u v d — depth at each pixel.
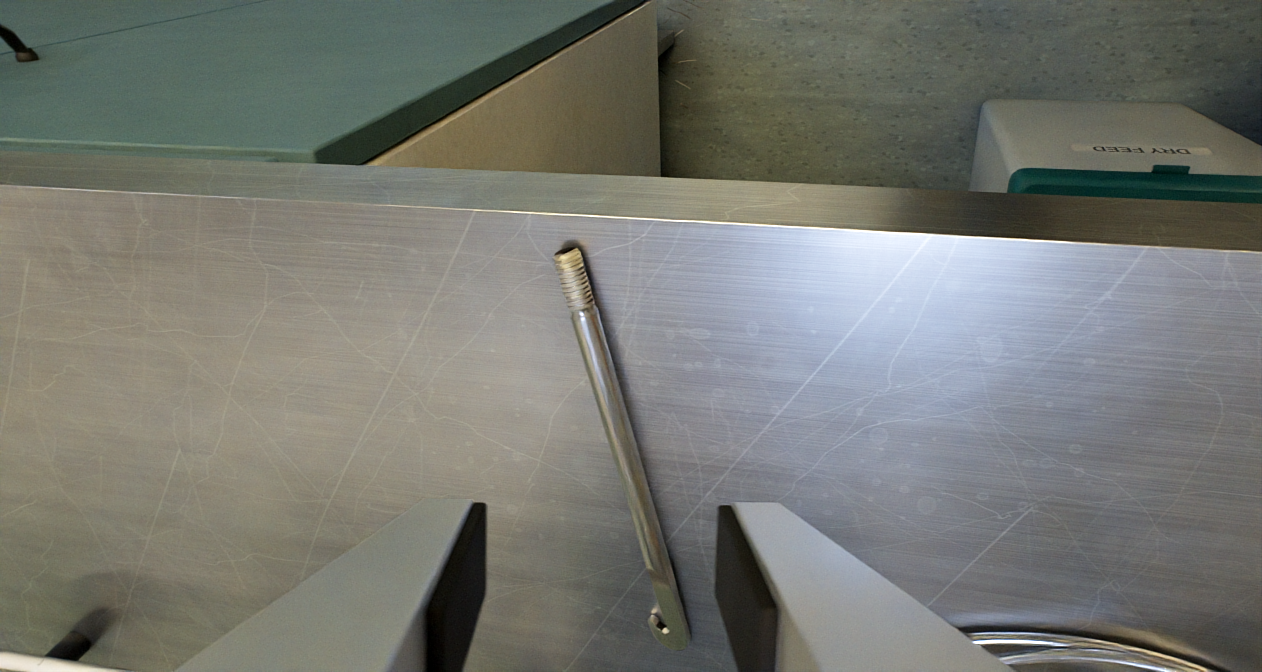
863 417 0.238
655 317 0.238
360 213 0.244
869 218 0.219
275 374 0.282
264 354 0.279
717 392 0.245
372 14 0.768
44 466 0.335
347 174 0.268
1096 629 0.254
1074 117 0.917
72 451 0.326
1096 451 0.226
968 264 0.210
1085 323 0.210
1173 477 0.224
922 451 0.239
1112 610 0.250
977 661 0.073
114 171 0.279
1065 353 0.215
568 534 0.286
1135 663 0.243
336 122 0.411
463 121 0.505
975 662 0.073
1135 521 0.233
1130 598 0.246
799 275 0.222
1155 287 0.202
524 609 0.310
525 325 0.249
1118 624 0.251
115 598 0.368
